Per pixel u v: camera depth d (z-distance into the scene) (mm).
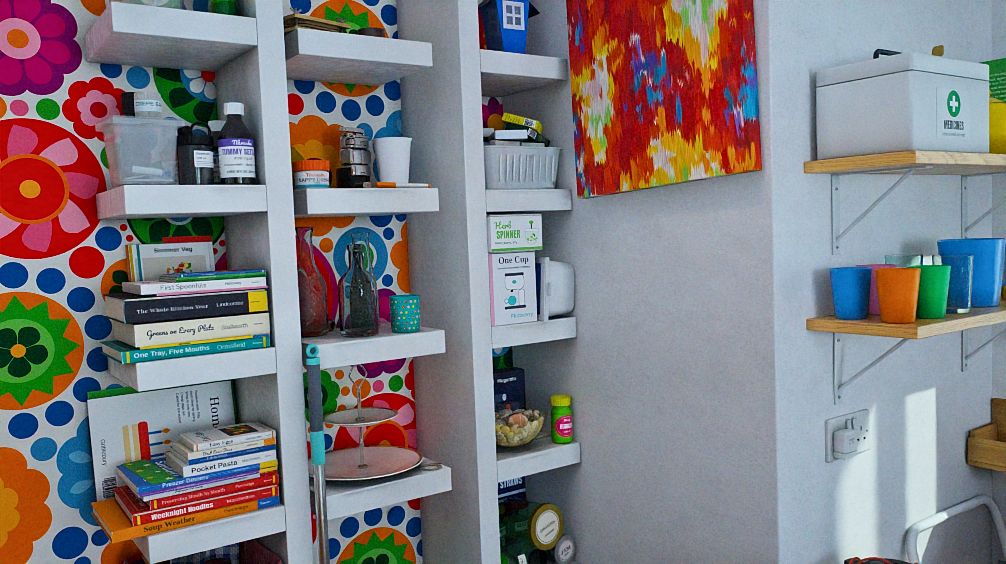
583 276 1981
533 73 1912
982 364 2011
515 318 1908
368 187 1717
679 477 1771
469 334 1845
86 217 1635
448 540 1987
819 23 1594
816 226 1608
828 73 1542
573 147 1978
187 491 1507
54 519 1619
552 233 2067
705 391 1694
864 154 1495
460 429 1905
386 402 2029
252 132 1601
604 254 1915
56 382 1614
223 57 1634
